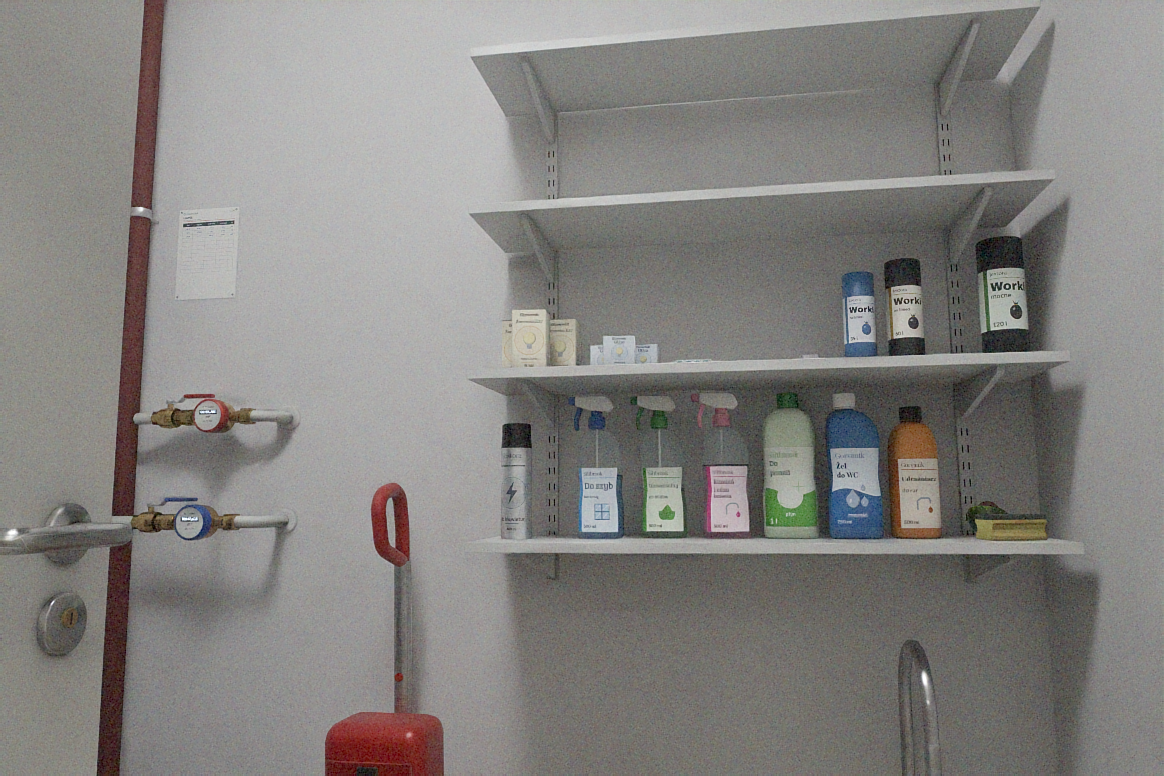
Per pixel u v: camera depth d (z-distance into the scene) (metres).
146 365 1.961
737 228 1.680
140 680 1.869
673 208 1.560
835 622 1.657
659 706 1.690
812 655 1.656
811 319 1.736
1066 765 1.523
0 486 0.673
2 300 0.680
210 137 2.008
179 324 1.961
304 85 1.986
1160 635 1.174
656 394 1.767
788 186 1.492
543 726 1.720
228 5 2.045
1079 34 1.383
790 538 1.542
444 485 1.814
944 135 1.726
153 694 1.860
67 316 0.750
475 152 1.897
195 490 1.904
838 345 1.721
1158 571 1.175
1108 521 1.329
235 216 1.970
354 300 1.899
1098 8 1.310
